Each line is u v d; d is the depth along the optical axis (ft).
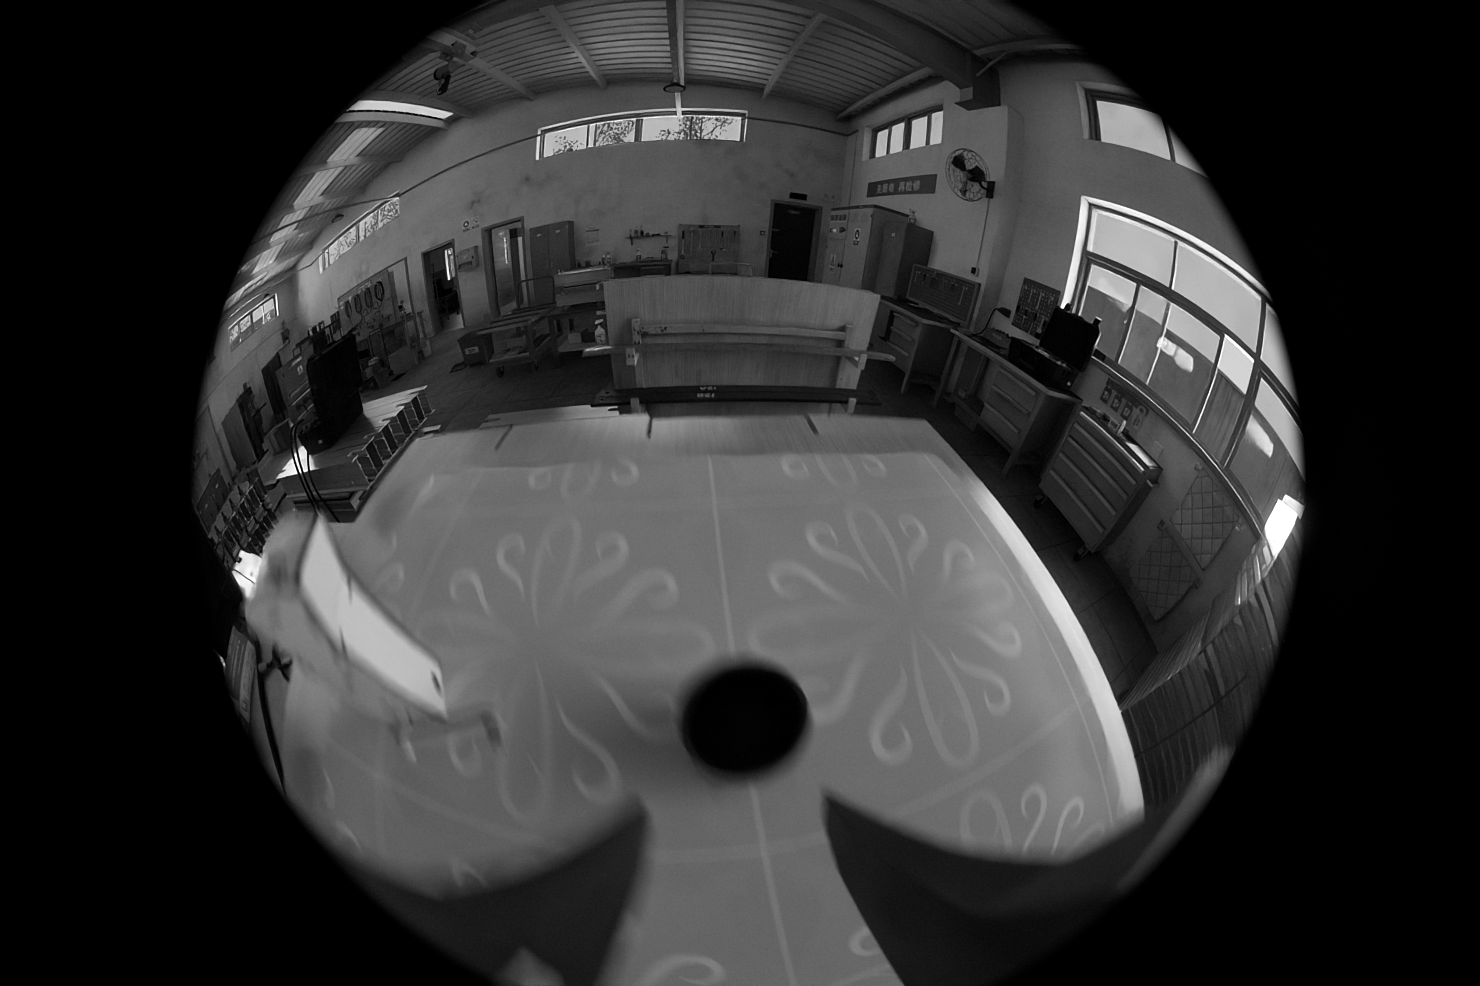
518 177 12.043
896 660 0.475
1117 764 0.222
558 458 0.804
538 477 0.741
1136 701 1.870
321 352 2.239
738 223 17.437
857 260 13.121
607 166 13.358
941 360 9.822
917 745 0.367
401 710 0.235
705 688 0.367
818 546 0.651
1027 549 0.780
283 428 5.417
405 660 0.279
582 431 1.053
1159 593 3.256
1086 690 0.374
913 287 11.060
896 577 0.602
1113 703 0.385
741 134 13.507
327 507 3.155
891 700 0.425
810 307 3.288
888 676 0.455
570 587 0.534
